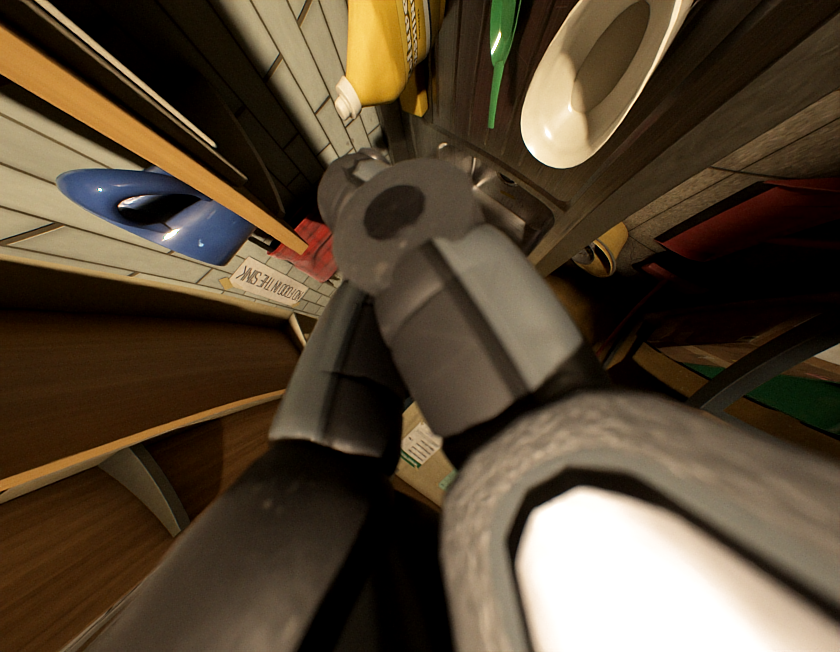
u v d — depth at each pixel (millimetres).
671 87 230
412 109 400
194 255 241
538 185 401
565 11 239
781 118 222
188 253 238
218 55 281
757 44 207
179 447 626
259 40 293
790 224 842
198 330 410
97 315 348
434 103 392
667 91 232
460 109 366
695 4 210
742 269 974
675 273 1022
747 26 206
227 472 634
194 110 272
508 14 260
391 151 547
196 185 158
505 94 303
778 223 847
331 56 340
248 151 265
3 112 253
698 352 1001
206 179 159
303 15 310
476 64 302
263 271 500
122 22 254
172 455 610
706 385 767
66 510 522
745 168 784
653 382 1266
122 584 493
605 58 233
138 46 260
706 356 998
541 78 239
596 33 227
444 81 349
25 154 264
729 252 907
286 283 614
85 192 190
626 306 1332
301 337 727
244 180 187
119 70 145
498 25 267
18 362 279
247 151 265
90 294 336
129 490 553
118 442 254
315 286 764
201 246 240
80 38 139
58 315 330
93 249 310
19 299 319
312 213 454
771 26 203
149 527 531
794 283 963
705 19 212
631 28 220
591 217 363
